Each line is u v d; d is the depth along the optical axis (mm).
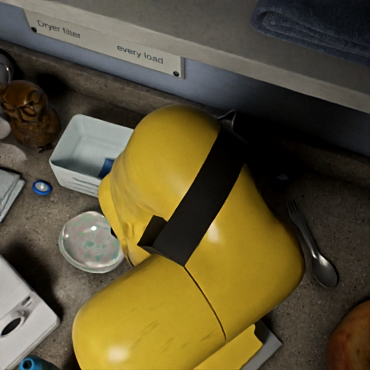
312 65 393
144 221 440
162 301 308
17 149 941
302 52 399
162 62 845
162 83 901
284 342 772
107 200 545
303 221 861
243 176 333
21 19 904
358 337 737
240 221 324
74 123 894
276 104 830
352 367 711
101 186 553
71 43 898
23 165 925
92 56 915
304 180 907
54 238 856
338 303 800
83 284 817
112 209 543
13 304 707
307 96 785
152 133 333
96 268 802
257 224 327
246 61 397
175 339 305
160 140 329
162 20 416
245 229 324
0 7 898
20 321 731
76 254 830
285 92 797
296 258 335
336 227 863
